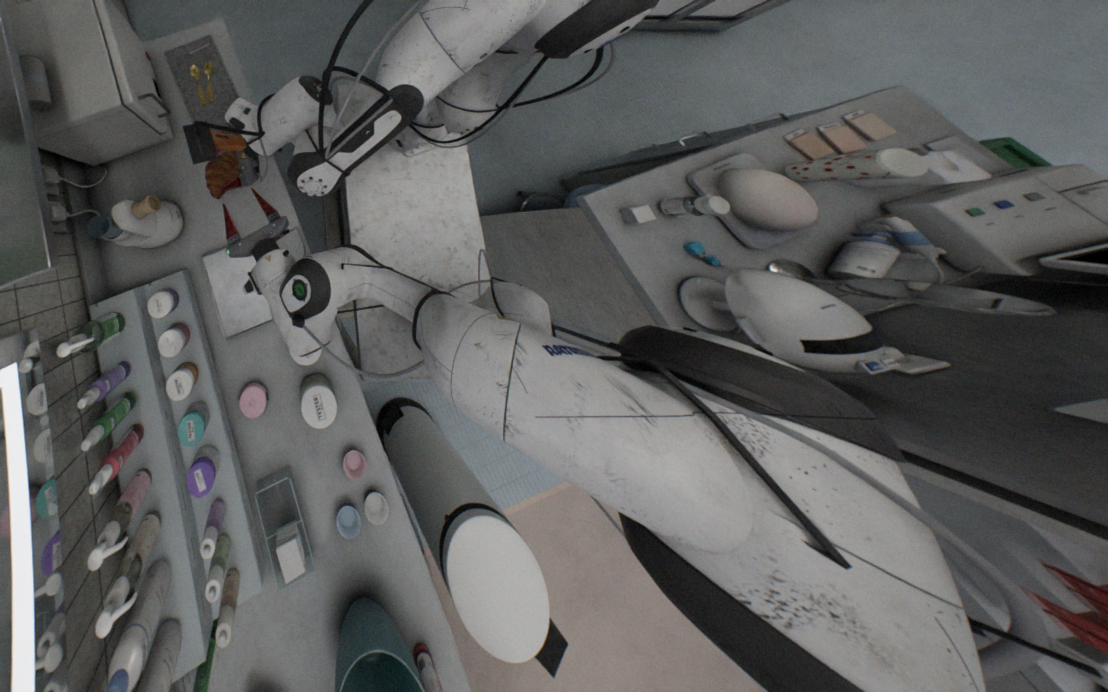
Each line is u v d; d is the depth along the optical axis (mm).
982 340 831
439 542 981
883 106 1092
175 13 2072
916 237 954
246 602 676
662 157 1354
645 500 204
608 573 1414
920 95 1927
